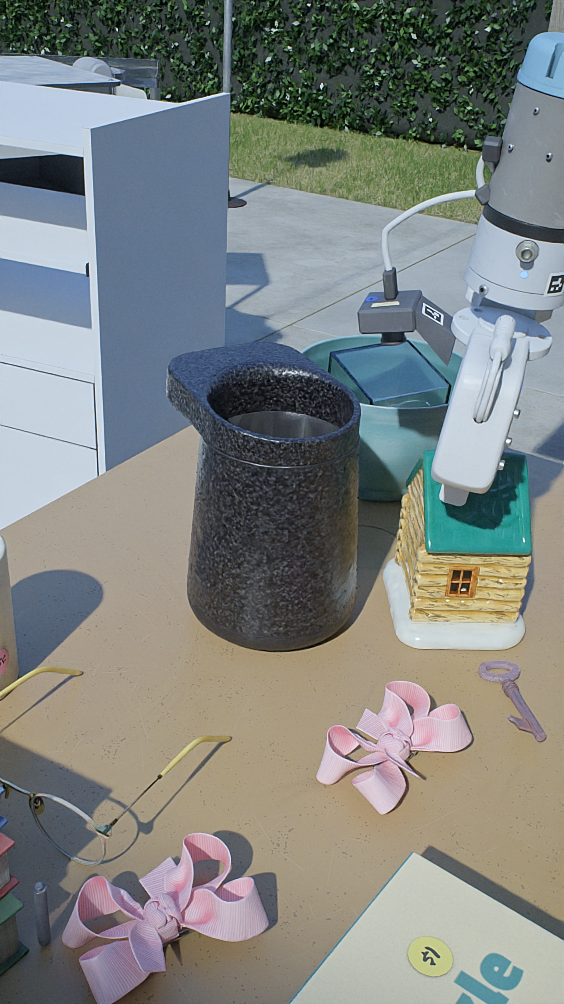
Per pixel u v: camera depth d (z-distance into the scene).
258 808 0.562
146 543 0.797
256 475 0.615
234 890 0.494
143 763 0.588
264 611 0.656
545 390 3.034
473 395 0.555
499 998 0.414
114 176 1.329
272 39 6.828
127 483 0.880
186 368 0.670
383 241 0.623
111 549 0.787
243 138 6.383
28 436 1.525
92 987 0.447
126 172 1.353
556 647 0.704
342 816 0.560
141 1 7.273
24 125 1.379
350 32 6.510
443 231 4.626
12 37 8.055
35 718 0.617
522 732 0.627
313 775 0.586
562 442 2.722
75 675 0.653
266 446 0.605
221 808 0.561
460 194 0.587
